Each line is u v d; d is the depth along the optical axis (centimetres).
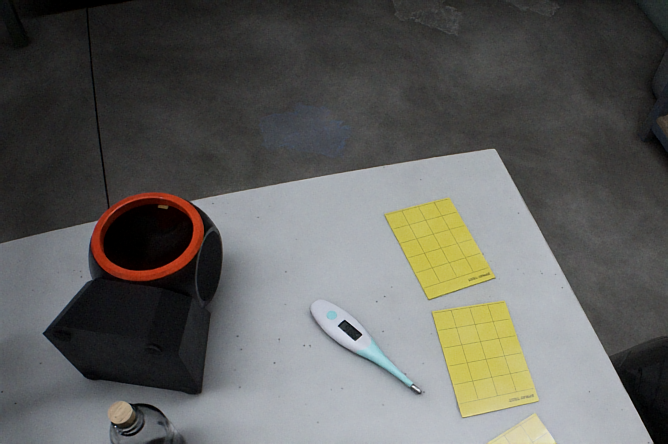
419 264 55.8
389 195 58.8
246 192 54.8
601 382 55.1
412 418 48.9
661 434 81.0
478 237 59.2
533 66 204.9
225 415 45.1
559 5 228.6
